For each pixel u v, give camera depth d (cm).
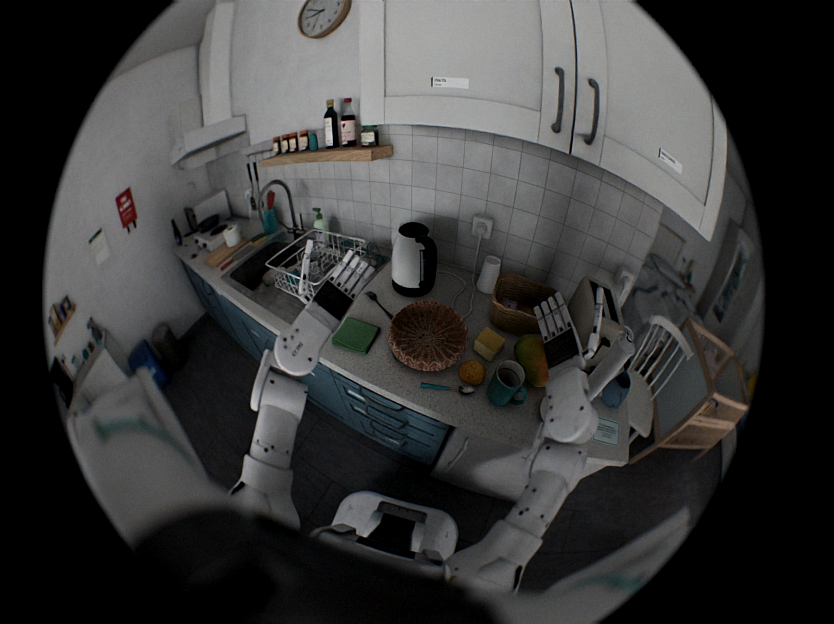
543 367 52.8
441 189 85.0
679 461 57.5
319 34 54.2
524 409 54.3
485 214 82.8
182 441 10.8
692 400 47.1
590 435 27.2
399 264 80.6
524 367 56.9
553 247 76.1
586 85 23.0
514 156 65.3
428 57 34.7
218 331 188.4
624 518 55.7
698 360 51.6
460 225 90.2
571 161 55.8
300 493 99.9
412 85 40.6
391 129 78.1
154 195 106.6
